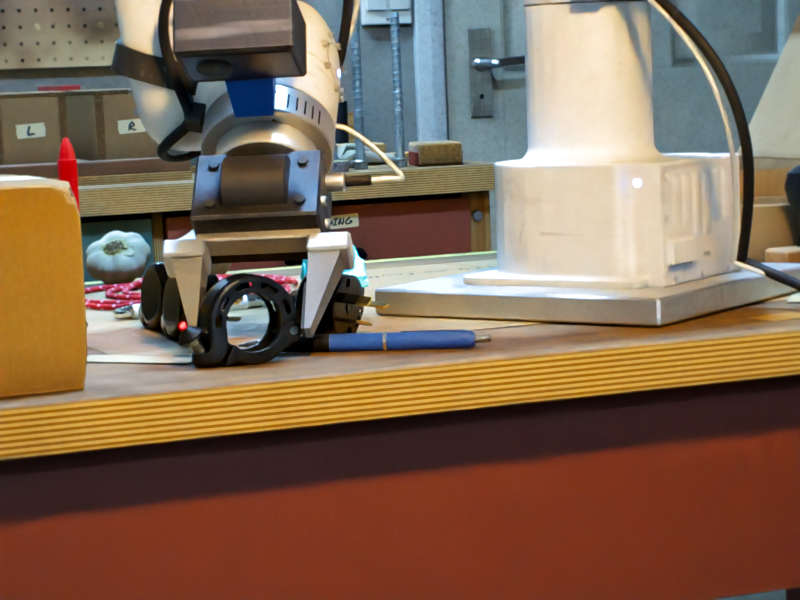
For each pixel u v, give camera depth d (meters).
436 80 3.546
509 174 1.312
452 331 1.160
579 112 1.300
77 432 1.034
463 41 3.574
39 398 1.041
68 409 1.032
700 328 1.205
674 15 1.232
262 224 1.166
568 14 1.295
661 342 1.155
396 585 1.152
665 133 3.736
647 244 1.265
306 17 1.234
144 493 1.094
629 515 1.204
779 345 1.183
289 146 1.186
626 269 1.271
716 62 1.213
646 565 1.211
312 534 1.131
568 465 1.186
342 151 3.001
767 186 1.596
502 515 1.173
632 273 1.272
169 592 1.103
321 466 1.130
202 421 1.058
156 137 1.255
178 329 1.231
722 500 1.226
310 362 1.129
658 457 1.208
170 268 1.173
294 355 1.160
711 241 1.311
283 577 1.127
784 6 3.808
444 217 2.918
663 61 3.723
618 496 1.200
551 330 1.223
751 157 1.224
